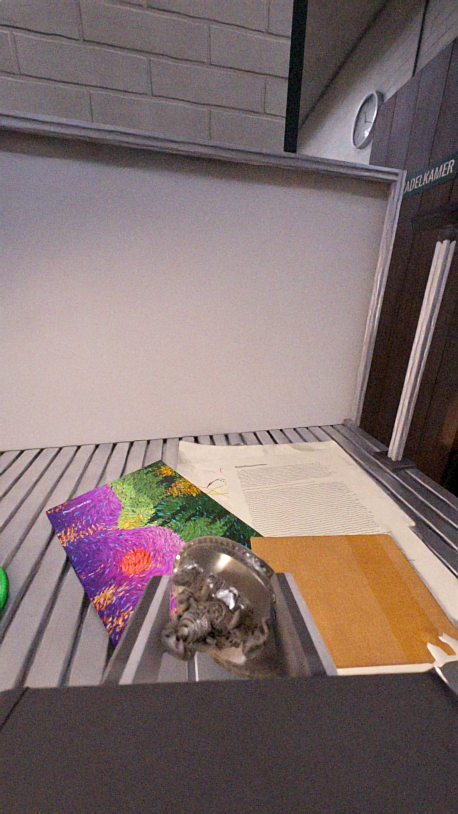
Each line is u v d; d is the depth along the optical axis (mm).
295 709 51
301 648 77
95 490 486
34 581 332
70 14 462
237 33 508
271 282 609
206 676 253
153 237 532
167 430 665
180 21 489
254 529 412
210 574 127
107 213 504
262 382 681
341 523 429
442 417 1151
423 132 1181
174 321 590
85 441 629
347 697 53
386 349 1441
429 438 1215
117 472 538
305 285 627
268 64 531
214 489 497
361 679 57
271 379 683
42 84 482
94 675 252
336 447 651
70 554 364
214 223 548
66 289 528
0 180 458
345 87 2242
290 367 684
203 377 643
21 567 348
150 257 542
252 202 551
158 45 493
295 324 652
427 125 1162
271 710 51
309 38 2042
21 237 488
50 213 486
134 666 71
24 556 362
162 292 566
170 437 673
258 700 52
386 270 638
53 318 538
